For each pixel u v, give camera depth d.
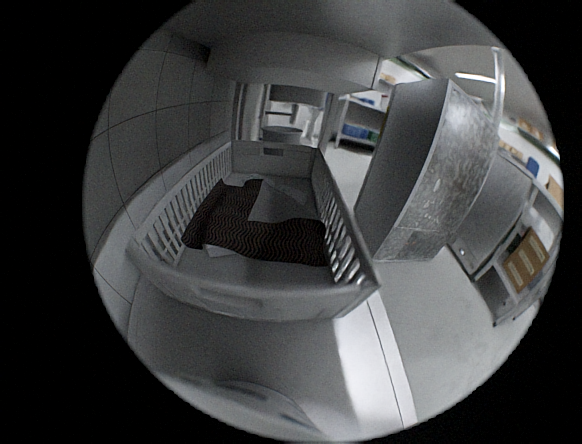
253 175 0.571
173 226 0.229
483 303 0.451
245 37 0.228
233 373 0.106
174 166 0.373
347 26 0.196
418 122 0.446
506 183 0.433
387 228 0.607
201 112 0.459
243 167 0.629
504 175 0.445
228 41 0.217
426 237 0.628
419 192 0.484
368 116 2.772
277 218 0.393
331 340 0.217
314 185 0.621
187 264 0.242
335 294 0.157
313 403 0.087
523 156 0.911
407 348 0.341
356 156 2.386
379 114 2.760
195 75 0.291
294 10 0.134
